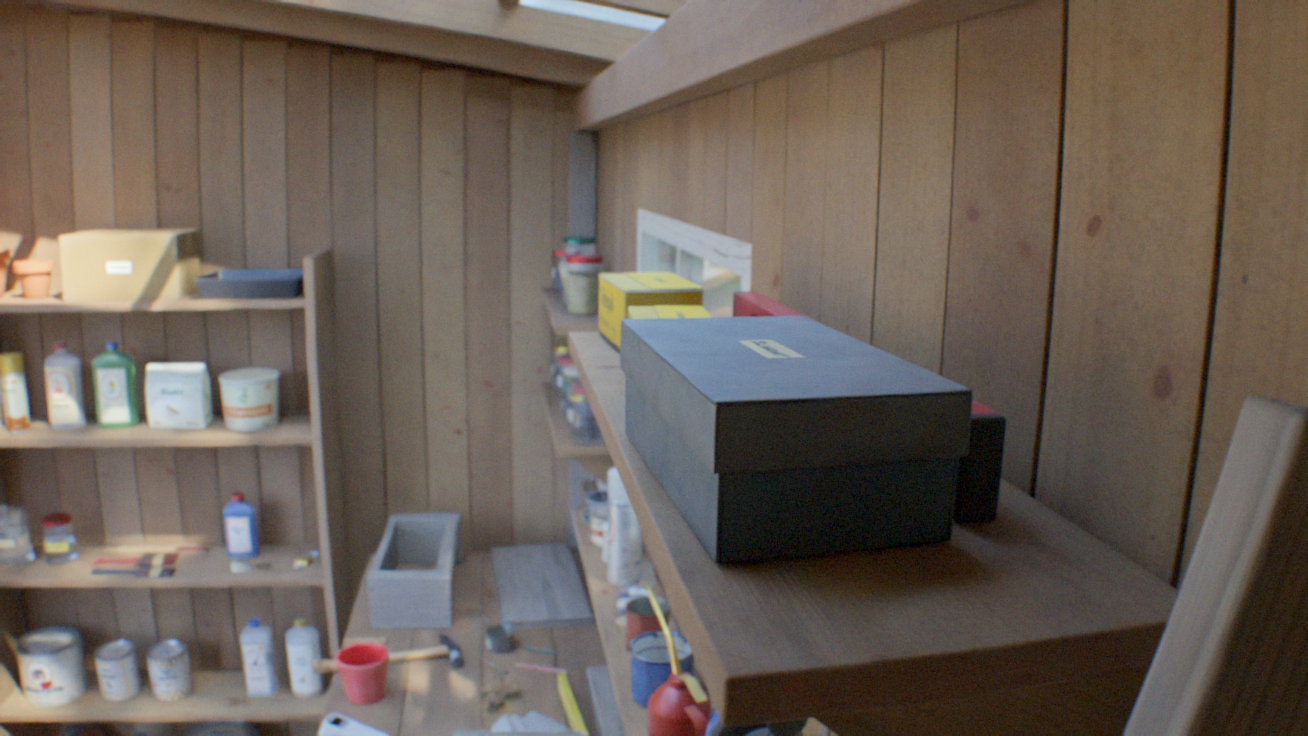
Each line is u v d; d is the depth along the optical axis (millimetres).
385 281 2501
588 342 887
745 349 484
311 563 2443
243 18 2072
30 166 2265
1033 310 484
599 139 2527
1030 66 478
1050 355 471
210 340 2435
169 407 2269
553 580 2412
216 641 2576
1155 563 385
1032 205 483
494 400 2613
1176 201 371
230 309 2432
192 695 2441
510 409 2646
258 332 2458
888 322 676
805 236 859
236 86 2335
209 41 2301
